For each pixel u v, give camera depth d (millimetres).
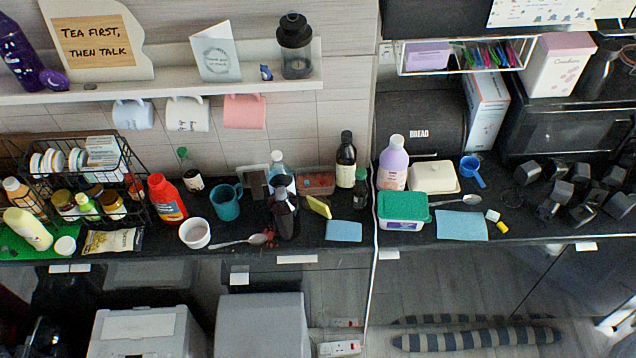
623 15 1190
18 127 1408
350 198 1537
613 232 1423
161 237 1480
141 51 1157
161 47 1186
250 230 1481
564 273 1668
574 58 1289
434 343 2083
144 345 1640
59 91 1183
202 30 1162
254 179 1497
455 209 1495
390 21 1189
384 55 1633
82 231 1505
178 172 1603
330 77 1283
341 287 1714
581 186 1507
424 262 1569
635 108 1372
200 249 1448
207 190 1581
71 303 1773
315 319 1969
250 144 1497
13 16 1116
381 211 1400
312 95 1335
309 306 1852
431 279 1678
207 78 1180
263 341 1565
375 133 1572
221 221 1506
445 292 1776
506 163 1566
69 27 1114
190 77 1203
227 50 1101
